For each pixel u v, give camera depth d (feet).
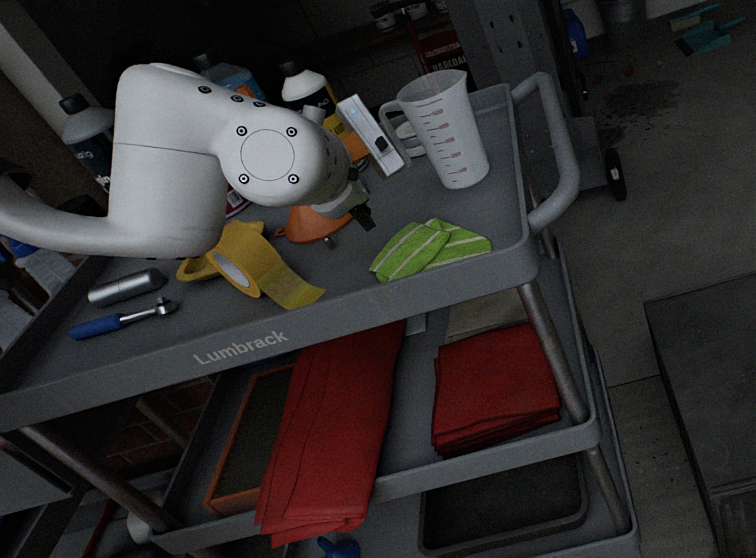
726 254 5.658
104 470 2.558
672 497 3.995
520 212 2.340
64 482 2.566
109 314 2.631
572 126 6.944
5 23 3.293
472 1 6.044
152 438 4.694
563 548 3.369
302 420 2.963
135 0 7.832
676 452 4.238
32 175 1.438
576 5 10.799
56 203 3.514
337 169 1.632
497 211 2.393
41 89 3.488
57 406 2.193
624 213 6.619
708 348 3.763
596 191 7.117
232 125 1.387
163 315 2.494
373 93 11.393
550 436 2.601
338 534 3.845
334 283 2.319
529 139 7.029
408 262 2.221
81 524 4.534
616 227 6.462
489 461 2.663
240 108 1.394
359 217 2.125
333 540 3.821
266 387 3.370
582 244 6.398
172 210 1.374
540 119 6.870
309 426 2.919
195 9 9.182
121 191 1.355
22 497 2.487
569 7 10.808
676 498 3.982
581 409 2.586
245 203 3.091
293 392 3.121
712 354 3.718
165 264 2.859
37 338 2.531
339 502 2.550
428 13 9.998
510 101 2.923
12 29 3.326
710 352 3.734
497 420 2.753
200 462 3.224
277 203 1.432
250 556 4.557
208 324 2.344
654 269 5.777
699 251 5.796
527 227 2.041
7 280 3.270
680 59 9.339
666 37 10.186
